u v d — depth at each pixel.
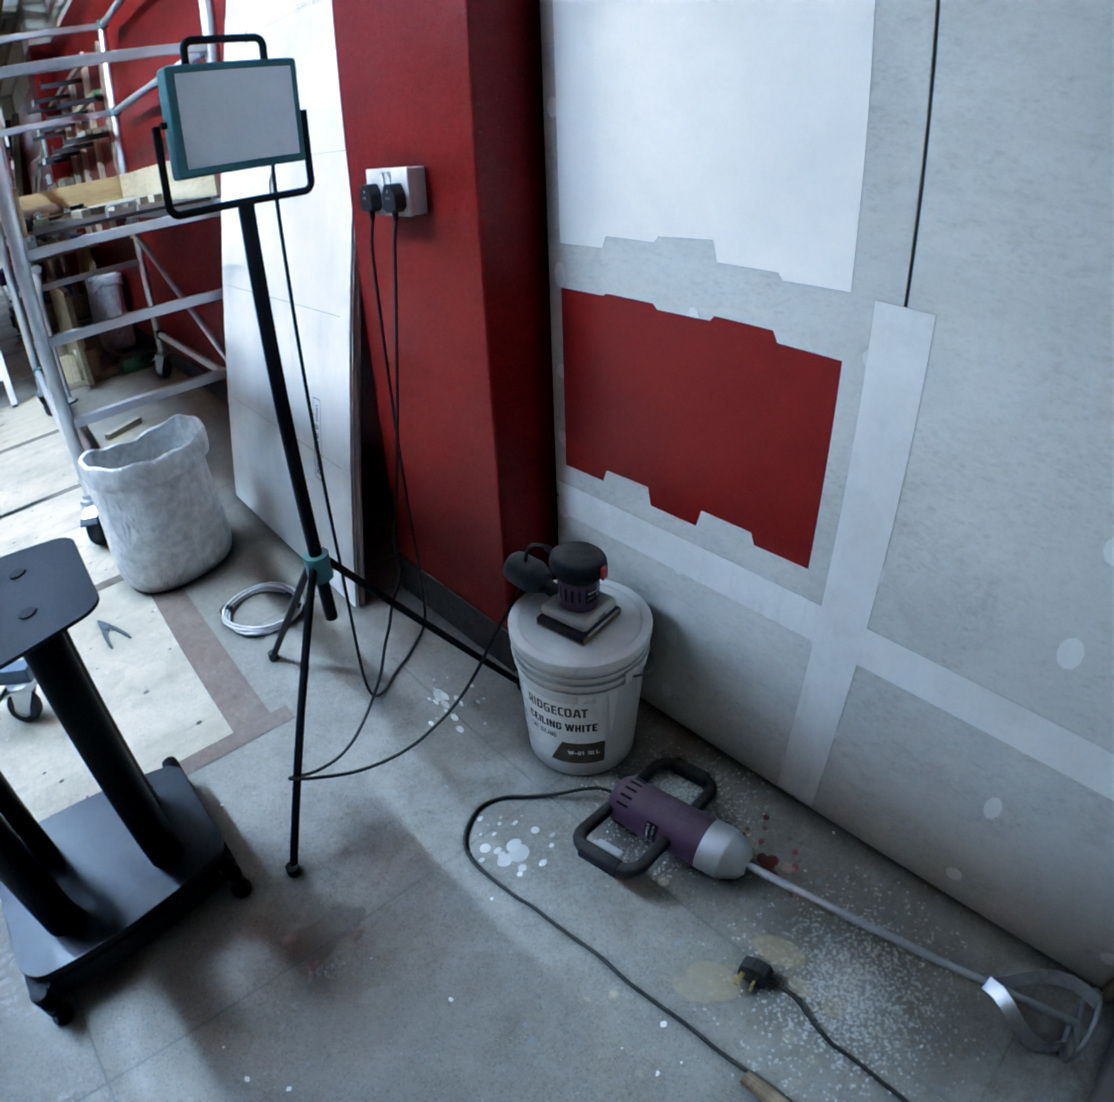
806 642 1.086
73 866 1.016
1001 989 0.825
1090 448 0.657
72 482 2.551
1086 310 0.607
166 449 1.973
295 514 1.969
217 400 3.254
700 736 1.385
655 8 0.815
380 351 1.482
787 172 0.797
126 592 1.880
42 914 0.870
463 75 0.960
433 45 0.978
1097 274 0.584
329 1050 0.879
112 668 1.599
